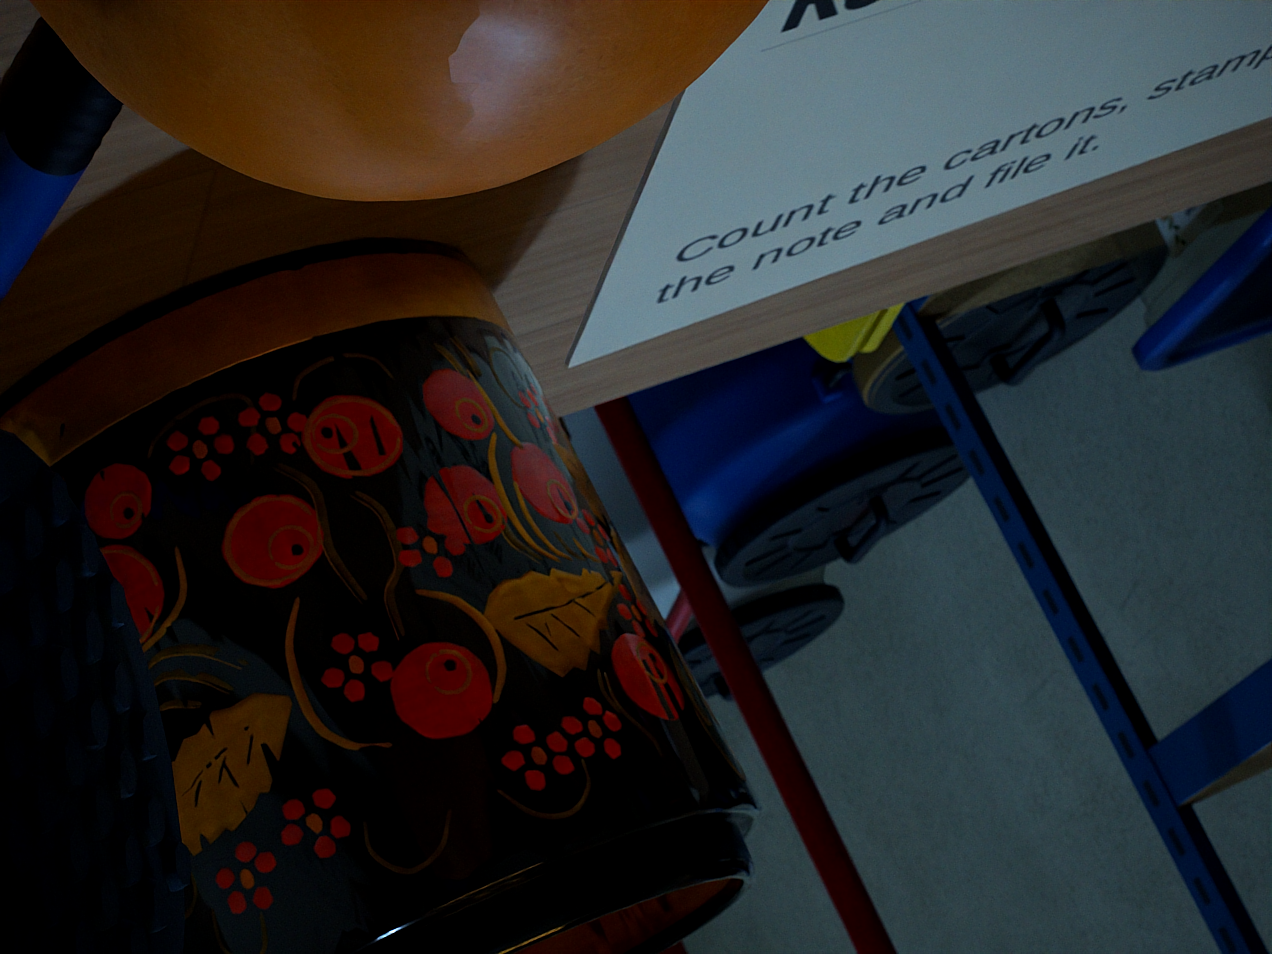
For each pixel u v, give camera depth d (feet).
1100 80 1.421
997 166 1.473
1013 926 10.161
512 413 1.201
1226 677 8.478
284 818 1.093
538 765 1.103
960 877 10.410
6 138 0.943
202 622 1.119
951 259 1.601
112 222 1.074
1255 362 7.872
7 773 0.428
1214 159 1.652
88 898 0.456
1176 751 6.156
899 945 11.041
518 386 1.221
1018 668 9.567
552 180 1.232
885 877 10.966
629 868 1.115
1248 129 1.627
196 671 1.116
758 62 1.203
